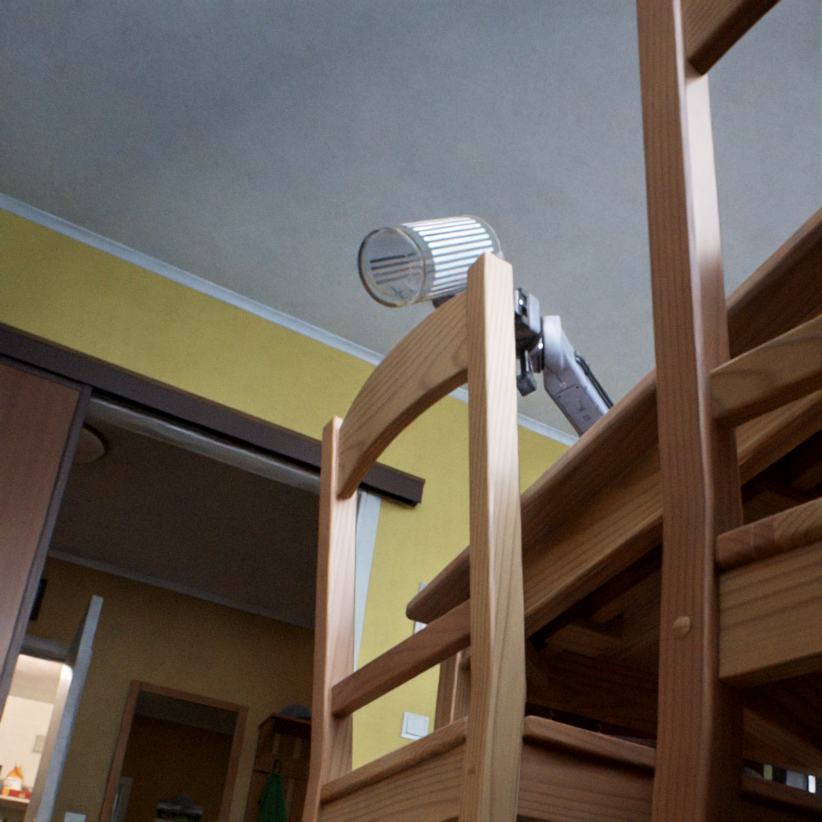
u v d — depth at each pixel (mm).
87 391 2834
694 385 539
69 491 4398
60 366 2803
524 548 1077
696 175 579
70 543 4828
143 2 2382
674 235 571
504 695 751
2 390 2725
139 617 5043
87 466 4210
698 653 491
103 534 4731
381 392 980
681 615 506
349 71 2515
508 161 2732
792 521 477
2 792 6530
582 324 3288
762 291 724
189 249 3081
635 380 3528
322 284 3186
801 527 473
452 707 1159
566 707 1273
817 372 489
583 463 928
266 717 5245
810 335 494
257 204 2910
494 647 757
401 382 947
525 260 3051
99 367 2861
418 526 3393
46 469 2729
